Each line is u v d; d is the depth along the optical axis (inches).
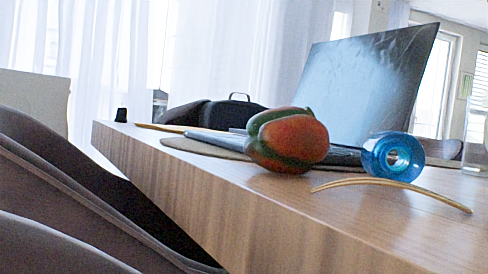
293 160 17.06
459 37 226.70
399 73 26.10
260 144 16.49
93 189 33.10
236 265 13.29
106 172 34.07
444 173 28.29
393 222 10.55
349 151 27.48
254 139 16.84
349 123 28.58
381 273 7.95
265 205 11.98
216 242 14.79
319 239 9.69
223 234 14.33
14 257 5.61
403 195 15.55
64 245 6.50
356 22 104.71
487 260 8.07
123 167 30.28
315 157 17.15
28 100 48.54
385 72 27.19
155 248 15.32
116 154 33.11
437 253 8.15
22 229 5.98
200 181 16.62
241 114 58.37
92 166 33.41
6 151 13.49
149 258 15.28
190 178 17.66
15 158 13.48
